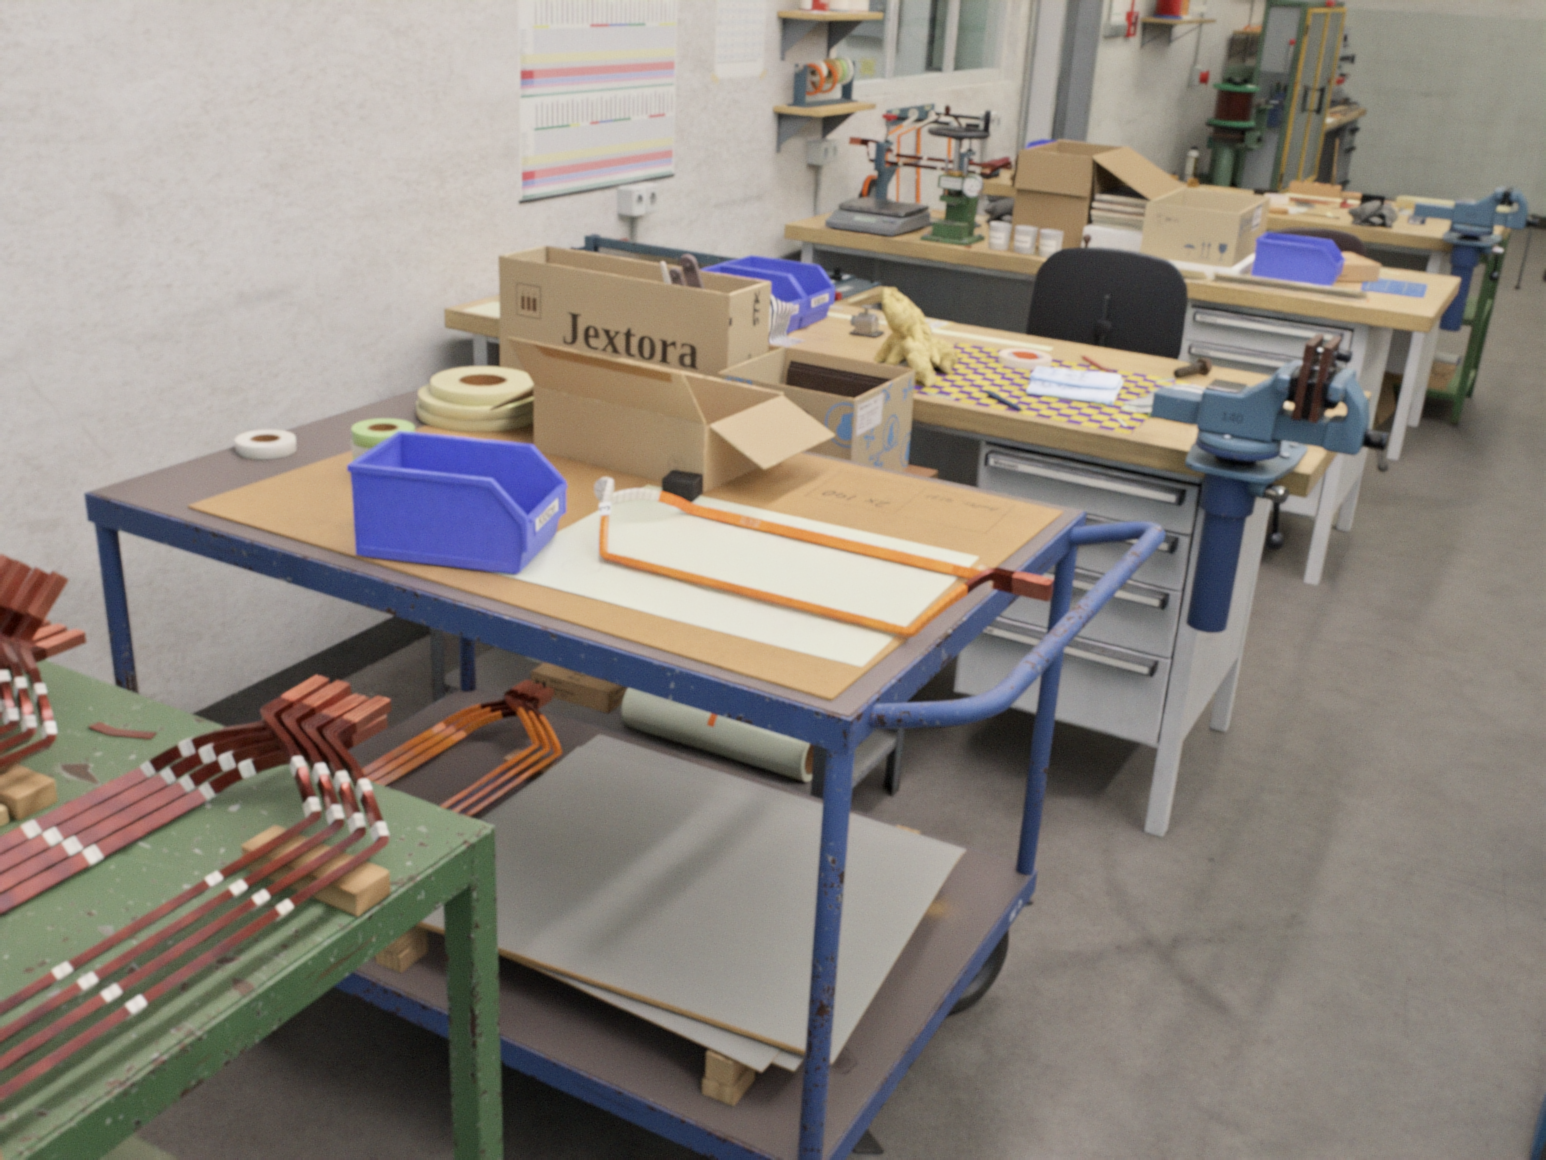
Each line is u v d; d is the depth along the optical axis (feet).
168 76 9.243
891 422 9.482
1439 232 18.027
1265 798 10.912
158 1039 3.566
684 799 8.163
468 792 8.390
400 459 6.640
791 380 10.002
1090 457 9.739
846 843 5.503
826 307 11.953
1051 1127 7.703
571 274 10.045
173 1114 7.472
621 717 10.580
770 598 6.060
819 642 5.781
